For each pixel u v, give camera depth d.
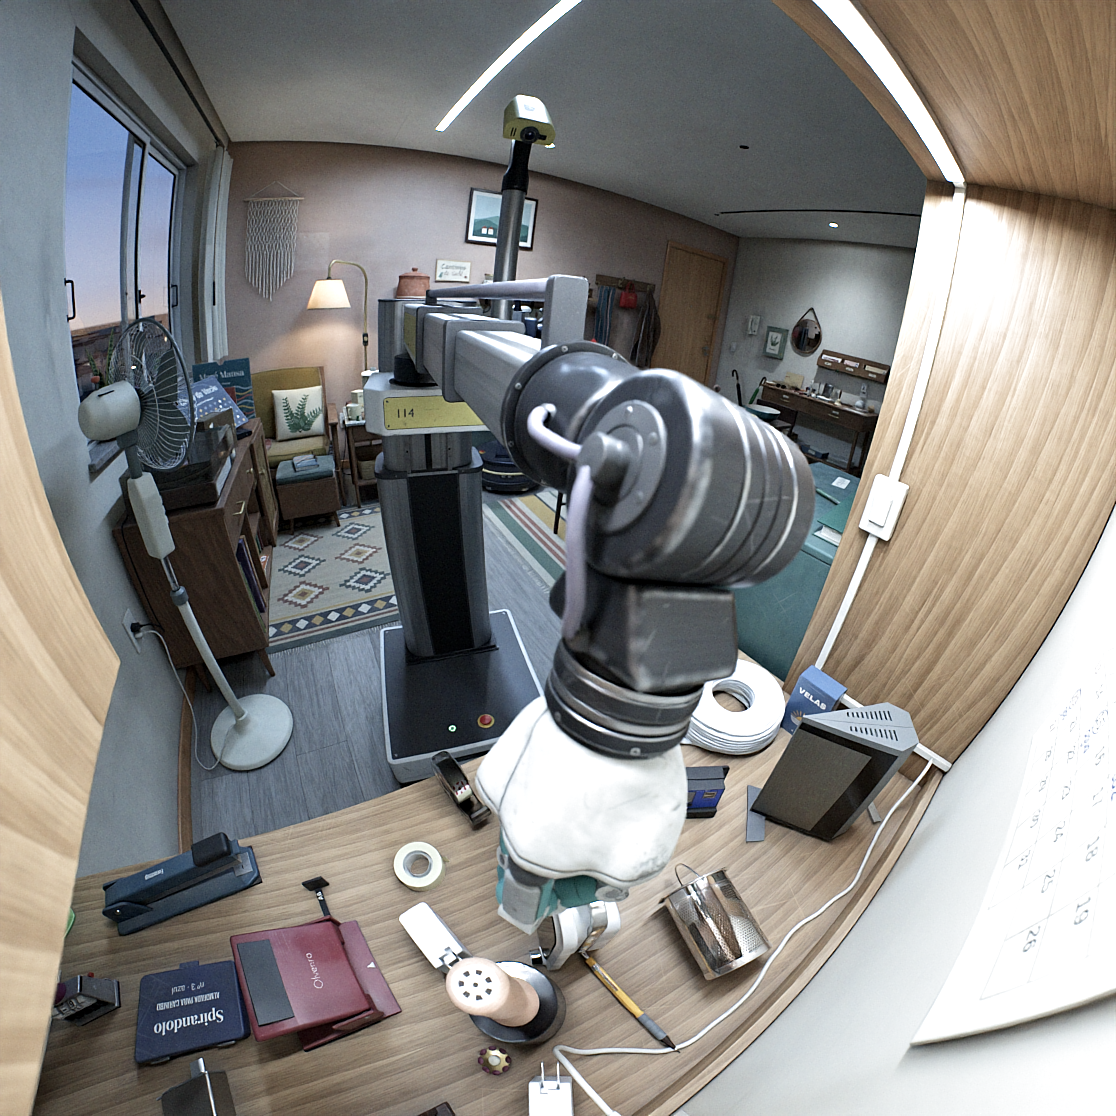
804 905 0.353
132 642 0.665
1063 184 0.254
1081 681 0.194
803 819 0.432
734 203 3.352
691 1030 0.220
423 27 0.940
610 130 2.091
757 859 0.411
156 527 0.640
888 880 0.334
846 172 2.133
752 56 1.168
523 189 0.793
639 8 0.939
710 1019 0.232
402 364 0.734
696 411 0.117
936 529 0.469
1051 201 0.290
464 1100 0.122
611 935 0.262
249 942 0.146
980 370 0.400
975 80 0.179
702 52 1.193
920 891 0.231
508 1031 0.162
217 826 0.637
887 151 1.697
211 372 1.390
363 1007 0.156
